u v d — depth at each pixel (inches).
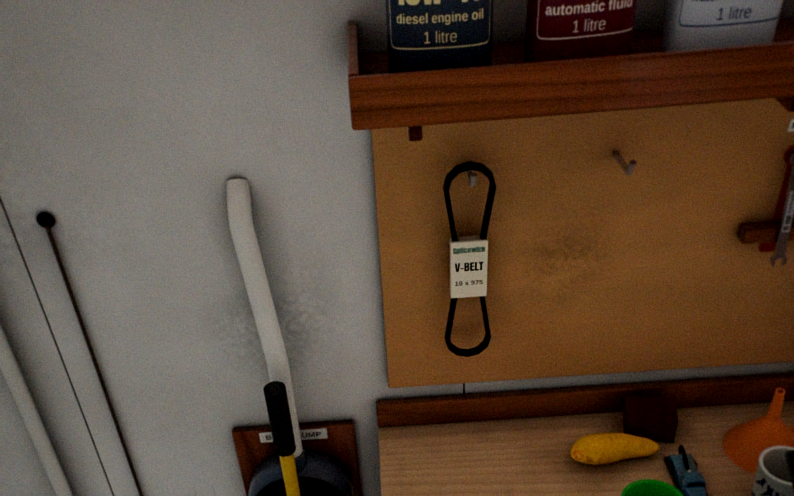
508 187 44.63
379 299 49.54
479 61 36.28
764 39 36.23
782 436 49.63
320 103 42.03
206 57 40.45
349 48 36.59
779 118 42.81
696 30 35.82
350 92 34.15
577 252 47.31
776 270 48.54
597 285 48.75
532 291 48.86
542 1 34.95
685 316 50.37
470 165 42.32
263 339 48.13
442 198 44.90
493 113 34.88
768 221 46.46
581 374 52.94
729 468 50.60
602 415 54.77
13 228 45.84
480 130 42.59
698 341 51.60
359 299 49.49
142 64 40.57
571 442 53.03
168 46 40.08
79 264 47.38
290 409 51.36
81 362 51.73
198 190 44.77
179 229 46.19
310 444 55.87
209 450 56.80
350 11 39.36
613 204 45.49
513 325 50.35
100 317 49.68
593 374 53.00
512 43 40.10
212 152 43.46
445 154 43.34
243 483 58.06
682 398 54.27
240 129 42.73
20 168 43.70
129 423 55.01
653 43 38.86
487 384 53.97
